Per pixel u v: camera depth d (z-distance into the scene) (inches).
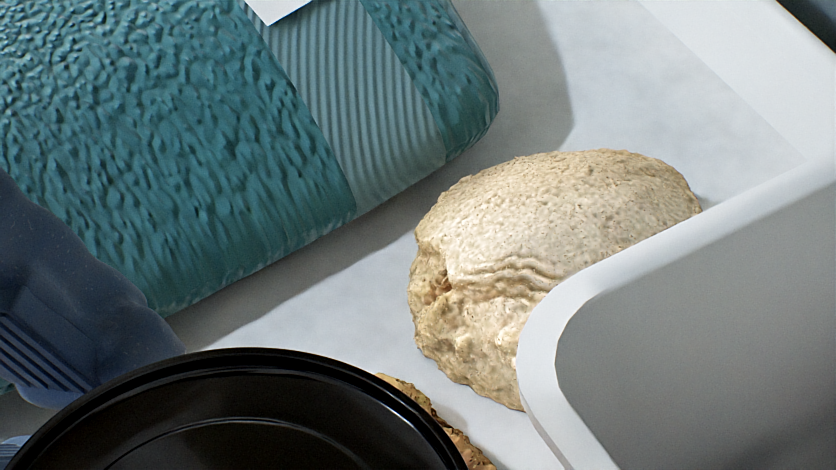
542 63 21.66
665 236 16.10
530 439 18.63
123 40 19.69
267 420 13.10
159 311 19.38
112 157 19.26
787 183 16.33
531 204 18.99
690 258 16.02
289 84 19.82
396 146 20.02
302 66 19.88
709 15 21.94
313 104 19.83
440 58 20.24
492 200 19.18
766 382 17.31
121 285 15.73
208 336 19.71
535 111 21.23
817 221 16.48
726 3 22.03
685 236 16.08
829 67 21.29
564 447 14.91
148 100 19.49
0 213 14.75
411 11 20.32
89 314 15.50
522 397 15.29
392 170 20.05
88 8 19.89
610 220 18.83
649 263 15.94
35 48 19.62
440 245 19.20
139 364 15.41
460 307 18.92
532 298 18.69
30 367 15.63
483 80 20.36
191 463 12.92
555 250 18.71
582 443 14.92
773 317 16.88
